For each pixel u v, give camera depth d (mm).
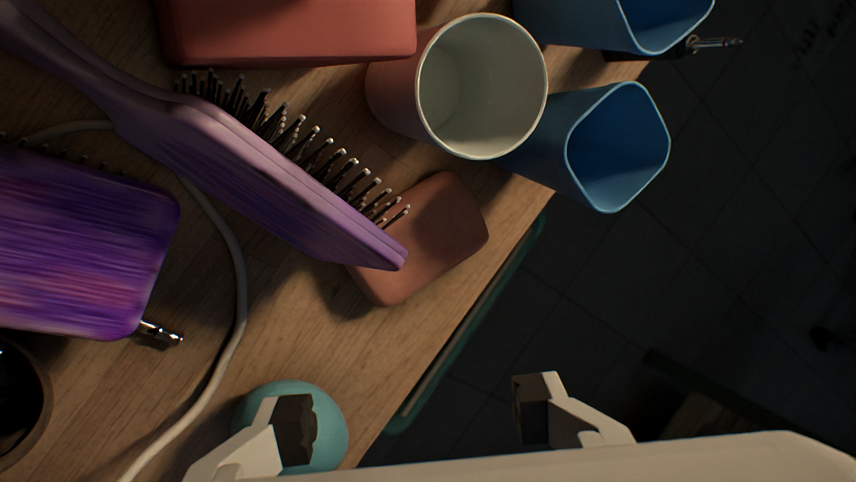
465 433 1692
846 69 2047
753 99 1858
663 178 1769
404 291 336
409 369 387
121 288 248
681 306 2002
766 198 2050
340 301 347
